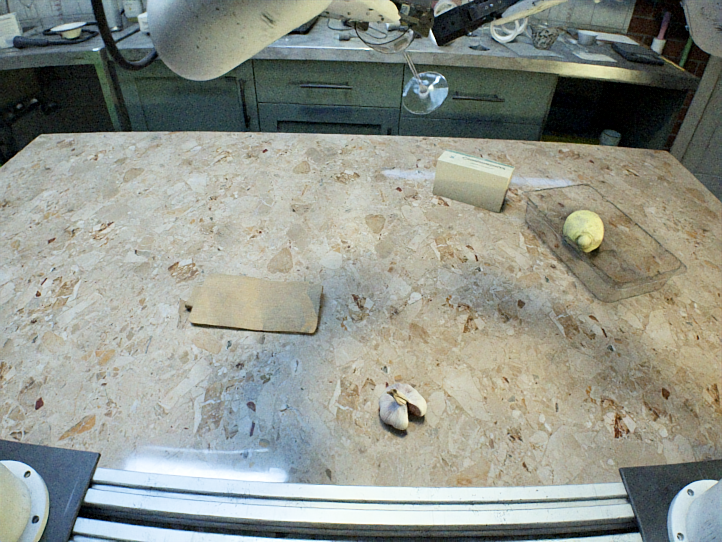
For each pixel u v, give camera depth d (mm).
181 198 910
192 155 1060
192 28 253
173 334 632
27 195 918
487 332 646
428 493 430
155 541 385
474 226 852
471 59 1291
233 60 282
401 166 1034
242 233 821
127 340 620
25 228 824
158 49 274
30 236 804
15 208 879
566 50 1384
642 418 535
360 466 490
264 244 797
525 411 546
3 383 552
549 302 696
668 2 1616
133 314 659
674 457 491
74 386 556
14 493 363
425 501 425
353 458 498
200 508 412
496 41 1421
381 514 414
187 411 537
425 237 822
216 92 1436
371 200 917
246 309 652
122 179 970
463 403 555
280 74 1378
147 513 414
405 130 1479
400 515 413
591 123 1932
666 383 575
